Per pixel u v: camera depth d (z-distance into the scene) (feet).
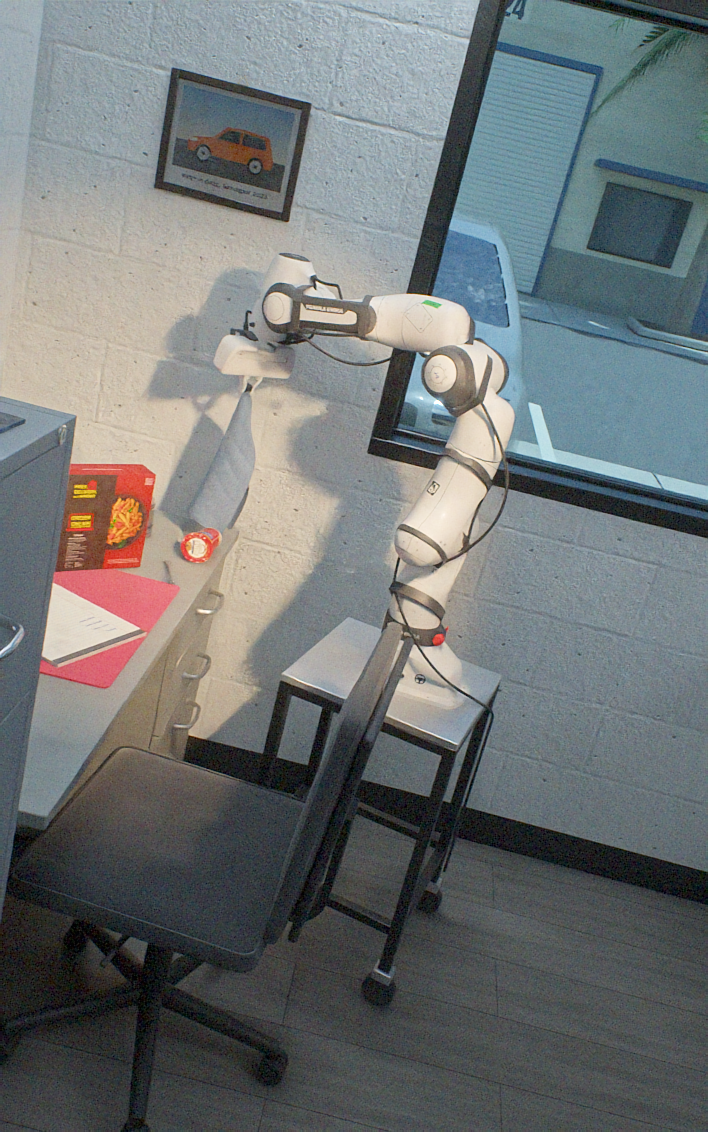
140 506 7.172
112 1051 6.598
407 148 7.624
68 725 5.400
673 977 8.482
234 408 8.392
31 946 7.225
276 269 7.248
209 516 8.006
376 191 7.741
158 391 8.407
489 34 7.314
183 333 8.230
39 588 3.939
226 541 8.254
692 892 9.470
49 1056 6.462
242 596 8.943
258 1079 6.655
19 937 7.275
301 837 5.274
